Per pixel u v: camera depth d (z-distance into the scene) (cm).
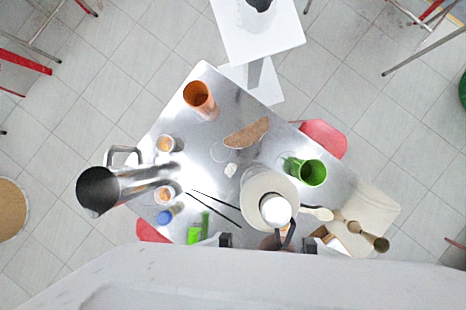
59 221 134.2
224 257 8.9
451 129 127.8
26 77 136.4
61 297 6.2
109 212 133.3
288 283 6.9
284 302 6.0
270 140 56.2
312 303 5.9
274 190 31.9
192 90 51.6
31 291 134.1
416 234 127.5
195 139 56.8
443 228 127.1
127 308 6.0
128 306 6.1
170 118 57.1
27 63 122.2
